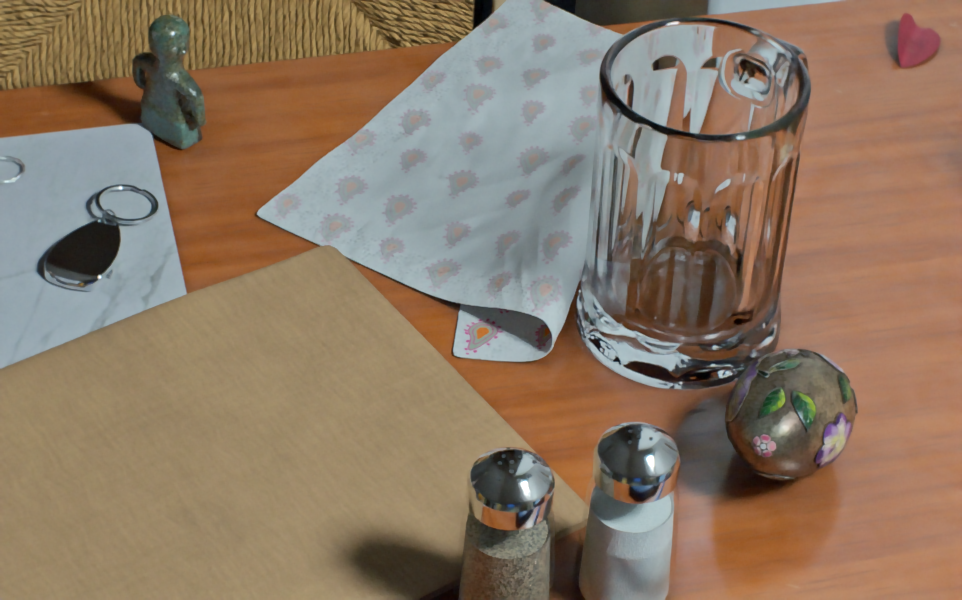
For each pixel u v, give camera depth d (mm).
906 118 1261
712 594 1011
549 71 1270
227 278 1150
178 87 1195
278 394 1083
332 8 1526
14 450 1050
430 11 1511
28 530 1015
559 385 1102
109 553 1007
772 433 1011
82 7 1539
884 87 1281
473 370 1108
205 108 1248
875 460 1073
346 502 1036
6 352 1102
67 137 1221
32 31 1543
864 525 1043
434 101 1253
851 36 1314
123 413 1069
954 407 1100
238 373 1091
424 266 1159
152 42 1181
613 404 1094
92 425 1062
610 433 960
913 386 1109
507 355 1114
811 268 1169
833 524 1043
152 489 1035
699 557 1026
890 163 1232
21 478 1037
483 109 1247
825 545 1033
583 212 1152
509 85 1261
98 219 1164
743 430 1019
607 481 952
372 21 1529
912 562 1028
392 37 1527
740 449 1024
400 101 1255
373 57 1286
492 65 1279
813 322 1140
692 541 1033
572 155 1206
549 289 1115
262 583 998
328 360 1103
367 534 1023
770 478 1037
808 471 1032
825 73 1288
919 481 1064
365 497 1039
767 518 1044
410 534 1024
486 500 936
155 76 1201
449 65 1277
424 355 1108
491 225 1177
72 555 1005
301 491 1039
